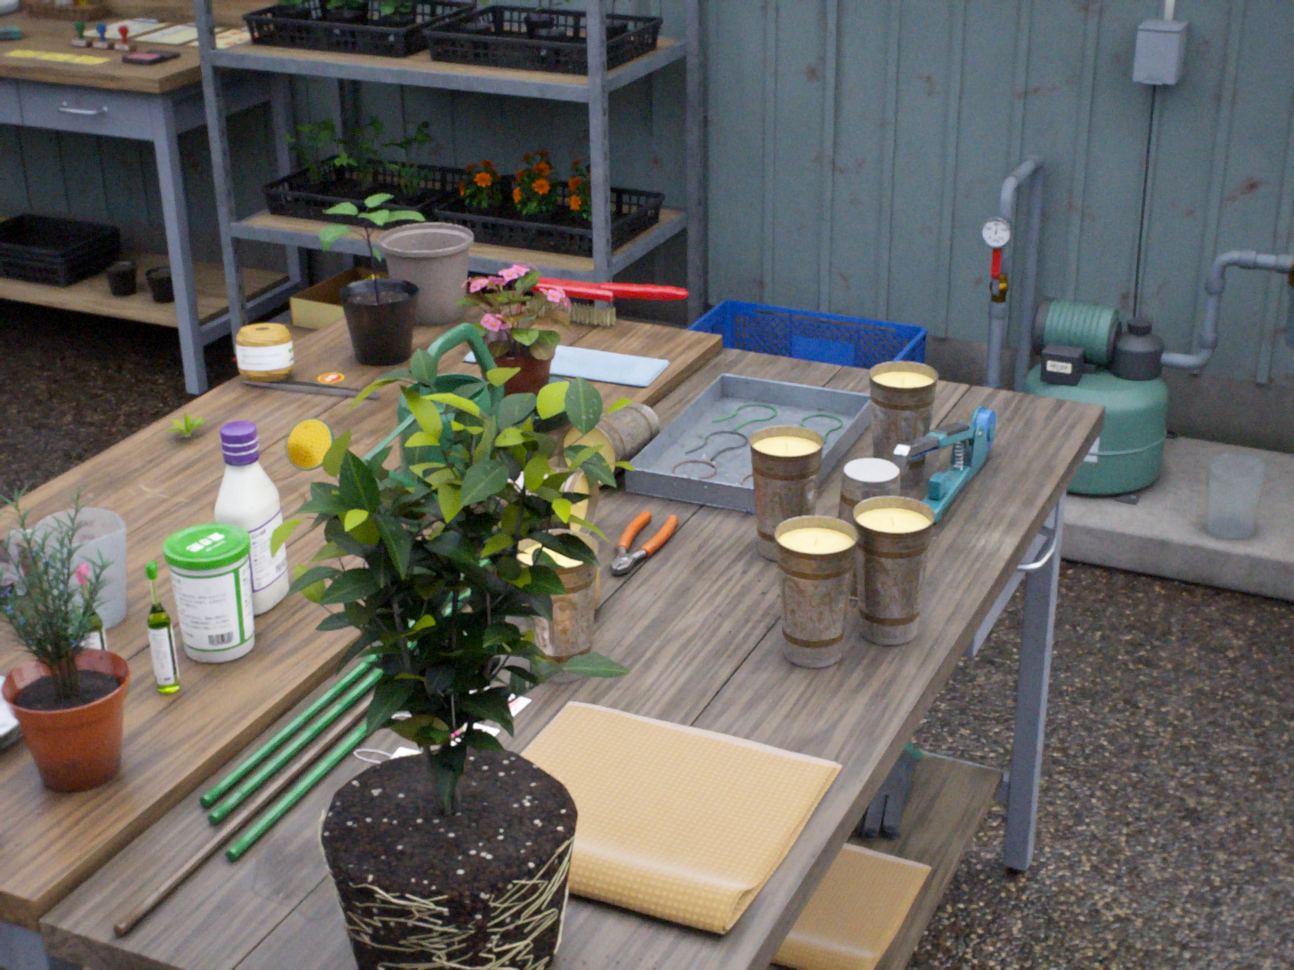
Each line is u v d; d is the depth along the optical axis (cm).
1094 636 368.0
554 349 253.0
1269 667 356.3
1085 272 428.1
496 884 145.0
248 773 185.9
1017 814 294.2
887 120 433.3
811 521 203.4
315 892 168.4
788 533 202.6
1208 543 382.1
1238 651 361.9
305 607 212.7
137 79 448.3
